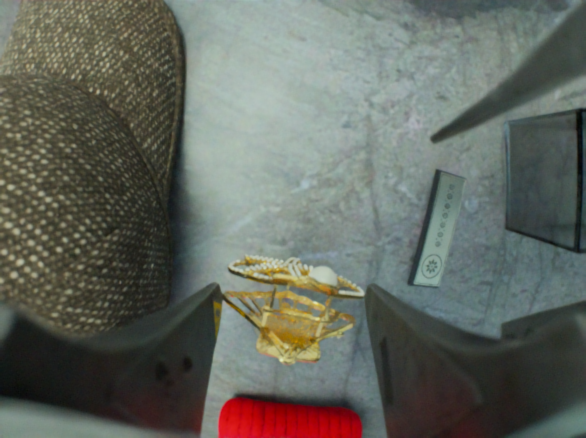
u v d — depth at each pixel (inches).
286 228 8.93
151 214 6.76
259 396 9.68
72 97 5.40
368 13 8.09
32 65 5.69
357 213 8.89
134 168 6.39
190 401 4.04
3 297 3.76
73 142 4.94
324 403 9.74
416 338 3.51
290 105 8.47
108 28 6.18
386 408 4.51
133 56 6.63
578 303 3.96
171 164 7.87
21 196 3.98
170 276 8.07
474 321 9.40
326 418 8.78
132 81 6.66
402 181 8.78
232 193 8.79
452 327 3.48
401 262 9.10
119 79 6.43
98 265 5.04
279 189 8.78
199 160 8.65
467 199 8.86
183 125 8.51
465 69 8.32
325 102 8.47
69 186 4.67
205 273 9.10
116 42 6.32
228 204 8.83
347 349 9.46
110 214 5.40
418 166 8.72
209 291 5.10
